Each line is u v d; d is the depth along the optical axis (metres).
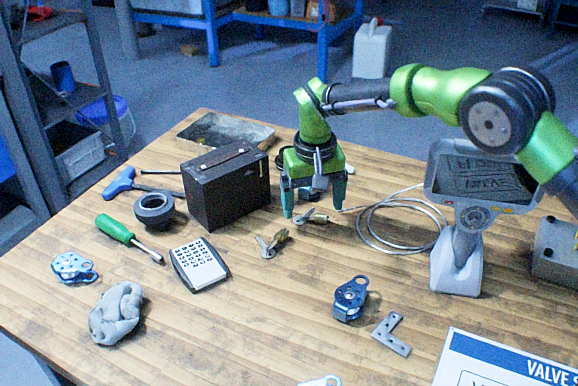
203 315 0.698
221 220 0.848
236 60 3.807
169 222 0.873
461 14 4.879
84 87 2.148
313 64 3.699
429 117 2.963
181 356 0.641
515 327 0.661
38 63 3.989
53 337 0.664
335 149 0.754
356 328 0.674
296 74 3.541
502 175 0.589
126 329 0.652
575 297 0.699
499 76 0.414
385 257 0.788
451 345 0.640
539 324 0.663
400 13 4.868
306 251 0.804
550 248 0.717
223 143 1.092
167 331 0.675
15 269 0.777
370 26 3.039
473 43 4.116
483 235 0.824
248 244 0.821
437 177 0.618
